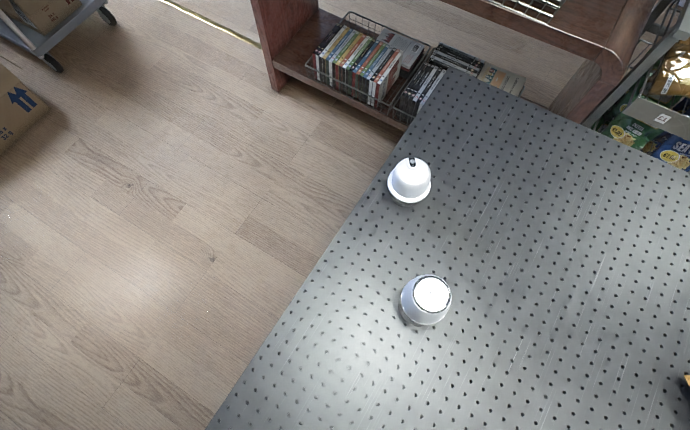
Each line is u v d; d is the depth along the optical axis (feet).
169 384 4.453
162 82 6.147
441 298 2.114
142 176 5.498
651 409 2.256
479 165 2.882
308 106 5.950
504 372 2.335
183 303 4.806
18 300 4.835
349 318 2.461
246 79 6.161
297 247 5.077
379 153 5.620
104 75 6.208
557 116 3.046
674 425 2.224
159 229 5.187
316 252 5.049
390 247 2.676
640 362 2.364
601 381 2.314
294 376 2.332
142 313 4.763
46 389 4.443
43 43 5.721
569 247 2.633
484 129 3.004
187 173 5.513
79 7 6.099
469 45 6.401
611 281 2.543
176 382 4.460
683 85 2.921
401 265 2.592
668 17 6.601
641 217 2.714
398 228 2.694
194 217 5.250
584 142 2.952
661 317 2.454
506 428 2.221
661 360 2.357
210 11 6.741
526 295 2.511
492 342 2.401
